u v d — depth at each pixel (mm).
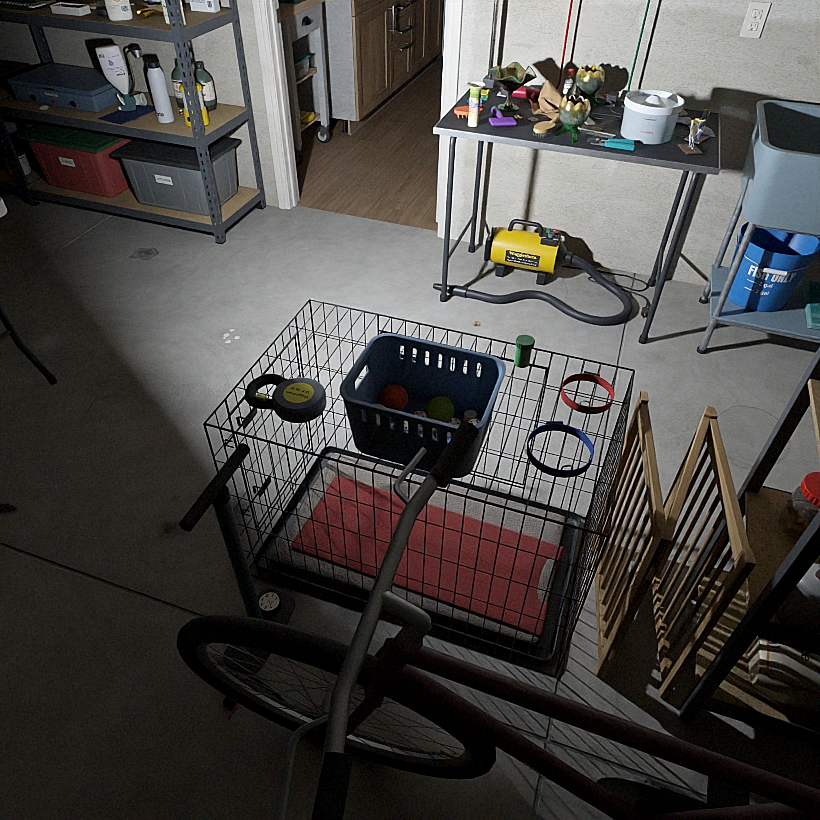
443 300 2945
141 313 2844
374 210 3610
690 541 2007
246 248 3276
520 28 2656
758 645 1524
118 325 2776
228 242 3317
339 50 4078
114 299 2920
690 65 2542
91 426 2326
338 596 1845
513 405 2450
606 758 1542
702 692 1509
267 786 1485
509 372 2593
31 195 3530
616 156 2262
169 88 3369
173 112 3182
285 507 2075
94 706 1609
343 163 4075
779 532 1458
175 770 1506
